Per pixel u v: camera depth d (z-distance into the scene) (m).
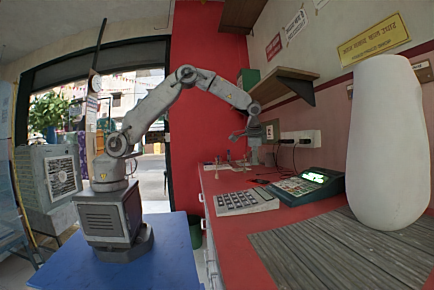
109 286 0.224
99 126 2.009
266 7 0.906
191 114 1.389
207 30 1.385
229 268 0.190
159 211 2.004
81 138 1.736
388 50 0.237
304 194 0.388
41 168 0.722
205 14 1.375
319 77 0.580
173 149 1.374
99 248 0.311
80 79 1.558
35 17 0.719
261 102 1.121
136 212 0.436
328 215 0.292
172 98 0.423
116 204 0.330
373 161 0.183
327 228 0.244
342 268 0.134
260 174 0.802
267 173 0.806
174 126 1.370
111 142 0.373
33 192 0.653
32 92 1.367
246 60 1.433
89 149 1.333
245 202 0.396
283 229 0.277
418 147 0.114
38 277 0.150
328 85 0.543
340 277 0.120
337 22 0.395
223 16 1.073
